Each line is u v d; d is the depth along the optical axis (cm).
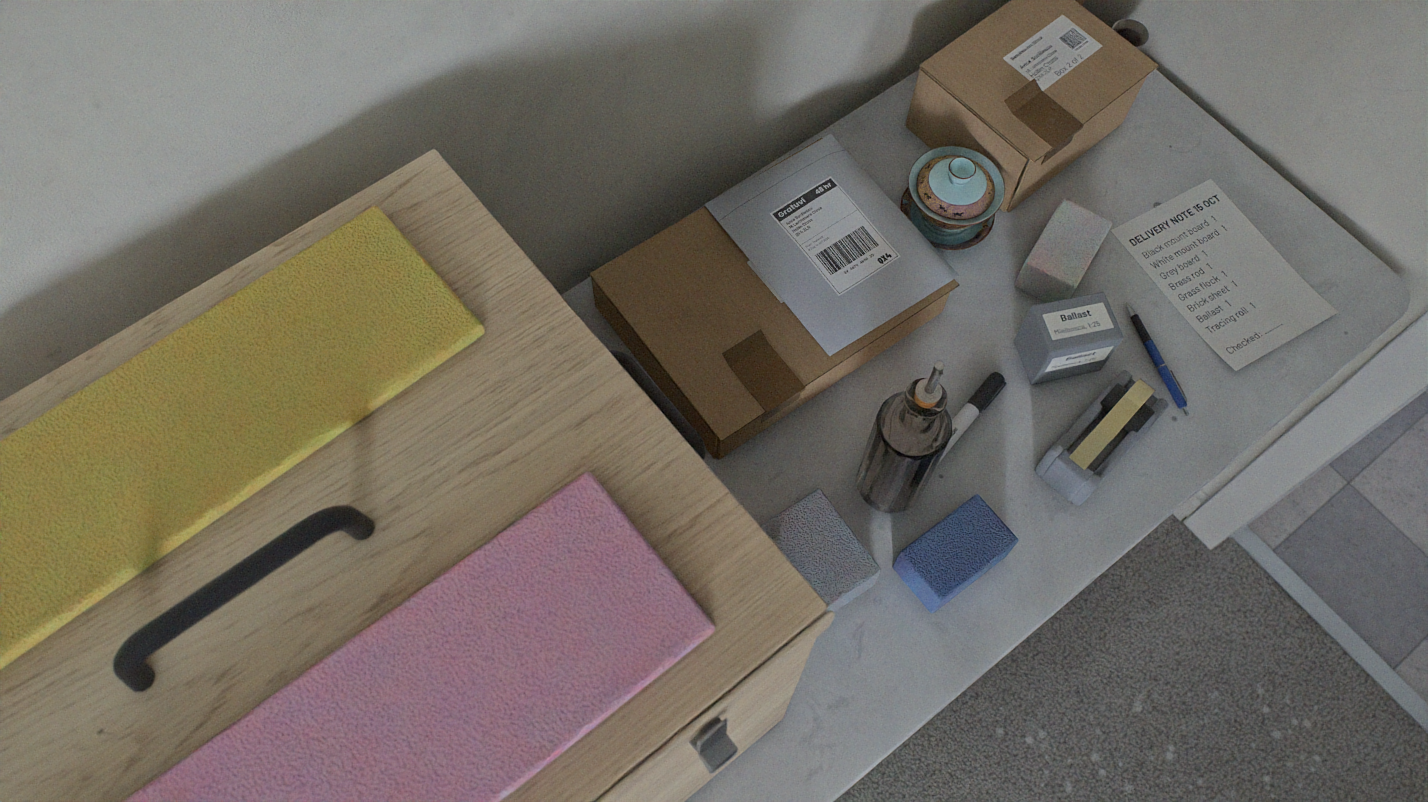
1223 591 189.5
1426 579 191.4
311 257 79.6
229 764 65.1
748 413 112.6
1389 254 131.4
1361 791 176.4
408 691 67.1
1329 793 176.2
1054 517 115.6
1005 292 126.8
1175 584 189.8
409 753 65.6
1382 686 183.2
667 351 115.3
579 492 72.7
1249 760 177.9
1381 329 126.1
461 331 77.4
